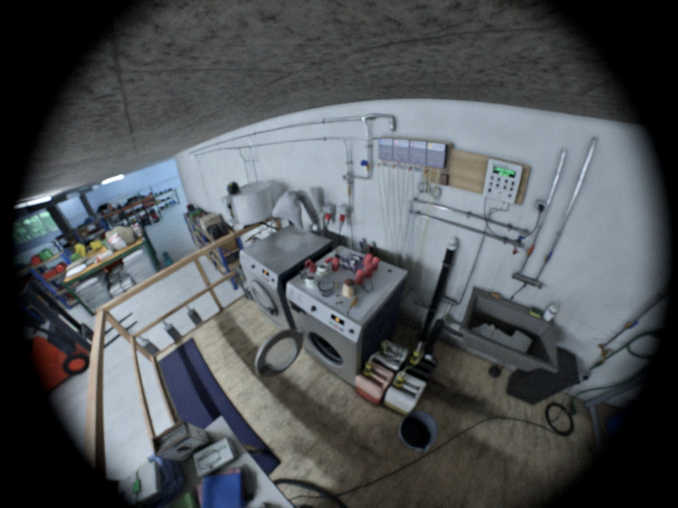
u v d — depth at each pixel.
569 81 0.346
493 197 1.114
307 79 0.704
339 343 1.434
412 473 1.055
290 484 1.022
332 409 1.592
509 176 0.985
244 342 2.229
